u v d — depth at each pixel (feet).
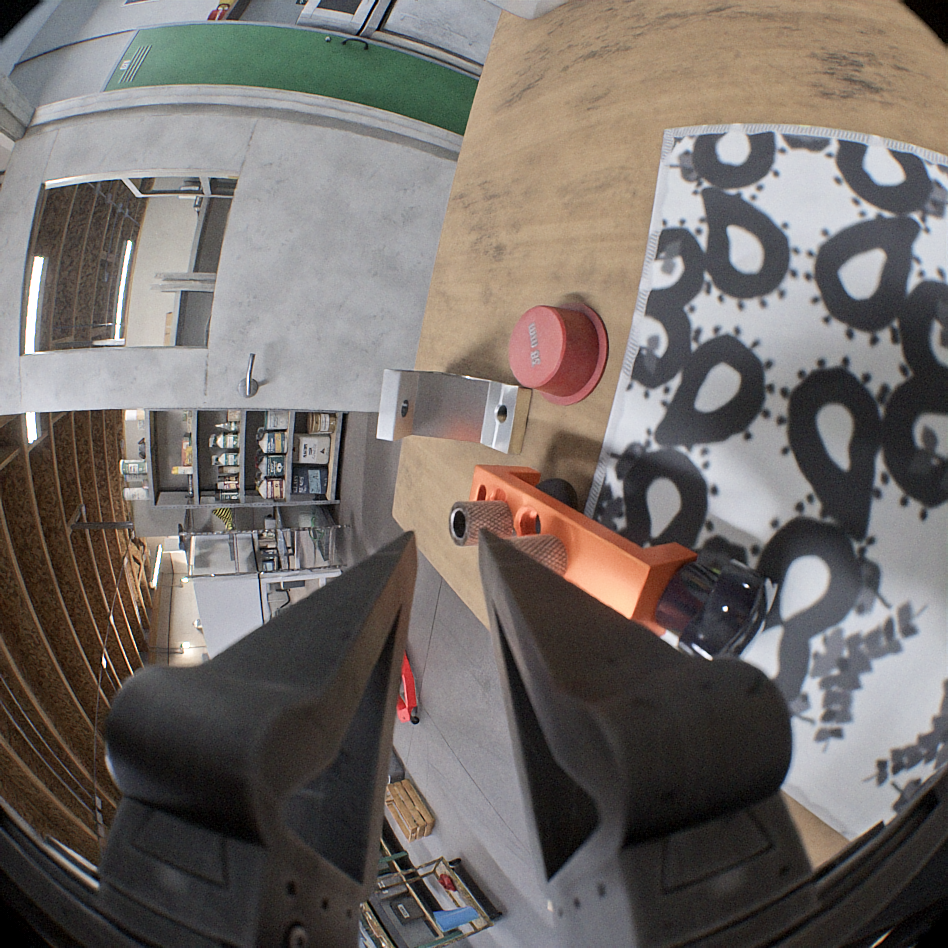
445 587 6.947
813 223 0.249
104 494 13.378
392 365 4.445
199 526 11.430
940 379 0.168
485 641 5.967
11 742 3.223
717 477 0.385
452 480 0.844
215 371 3.471
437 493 0.898
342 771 0.186
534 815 0.169
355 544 11.195
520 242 0.641
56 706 6.102
